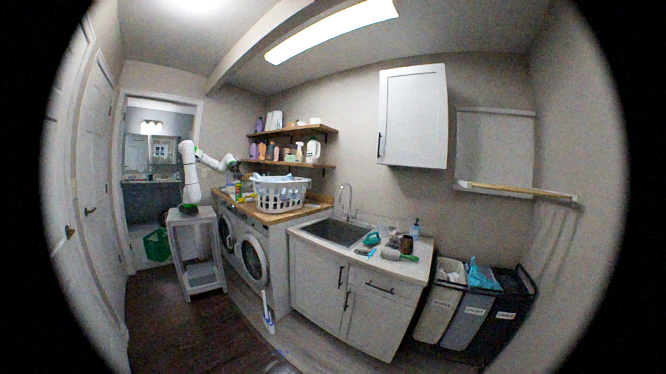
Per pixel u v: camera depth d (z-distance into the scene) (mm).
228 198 1482
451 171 1072
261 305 1282
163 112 2572
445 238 1086
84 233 306
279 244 1143
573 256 238
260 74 1700
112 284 490
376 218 1409
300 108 1970
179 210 1126
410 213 1255
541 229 556
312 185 1858
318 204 1646
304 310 1158
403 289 720
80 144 312
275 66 1543
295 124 1736
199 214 1209
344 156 1611
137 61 839
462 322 651
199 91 1565
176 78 1289
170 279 1181
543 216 560
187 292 1010
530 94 662
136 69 862
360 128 1506
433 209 1150
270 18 762
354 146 1546
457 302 700
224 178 2018
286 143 2121
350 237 1397
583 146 250
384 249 863
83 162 363
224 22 811
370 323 817
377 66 1381
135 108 1992
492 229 880
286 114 2129
